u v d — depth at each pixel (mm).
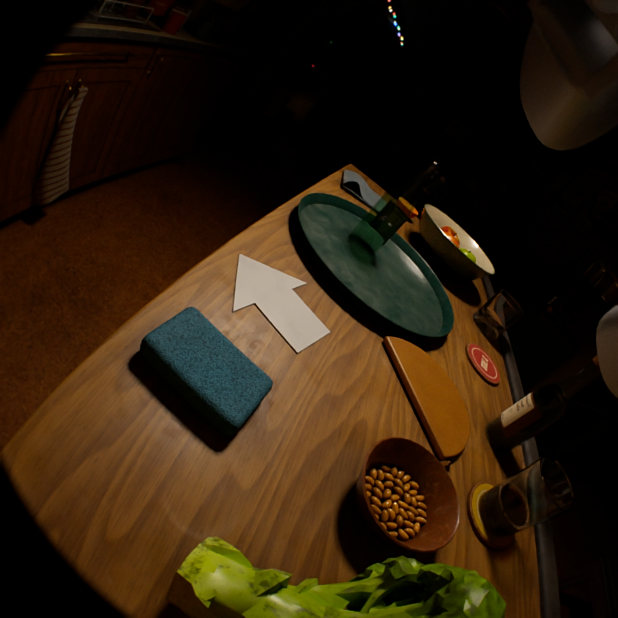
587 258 2231
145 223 1560
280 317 380
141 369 229
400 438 315
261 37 5831
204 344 261
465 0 2734
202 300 321
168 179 1923
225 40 1641
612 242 2184
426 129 7956
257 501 220
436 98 7535
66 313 968
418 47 6979
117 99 1070
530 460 504
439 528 276
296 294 427
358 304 486
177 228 1712
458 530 317
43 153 844
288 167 3349
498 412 566
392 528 262
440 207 3936
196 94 1624
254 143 3232
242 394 254
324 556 217
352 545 238
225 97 3716
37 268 948
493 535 331
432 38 5379
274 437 273
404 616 116
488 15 2738
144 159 1629
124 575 118
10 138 626
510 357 760
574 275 2420
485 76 5340
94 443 165
